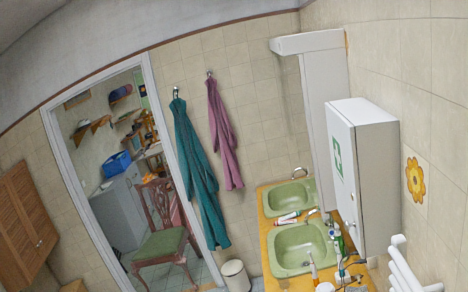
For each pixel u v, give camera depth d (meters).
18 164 1.361
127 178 3.307
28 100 1.191
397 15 0.571
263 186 2.442
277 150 2.309
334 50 0.982
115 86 3.506
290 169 2.444
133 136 3.889
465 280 0.670
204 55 1.663
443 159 0.615
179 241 2.719
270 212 2.104
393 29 0.614
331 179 1.326
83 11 1.020
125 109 3.943
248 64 1.818
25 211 1.500
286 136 2.261
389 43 0.661
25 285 1.517
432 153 0.651
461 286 0.696
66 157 1.672
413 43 0.560
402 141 0.782
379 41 0.709
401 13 0.553
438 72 0.520
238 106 1.992
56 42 1.052
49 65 1.135
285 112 2.138
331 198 1.383
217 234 2.382
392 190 0.888
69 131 2.415
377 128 0.758
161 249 2.614
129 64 1.472
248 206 2.525
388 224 0.959
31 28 0.816
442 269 0.770
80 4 0.965
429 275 0.861
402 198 0.900
